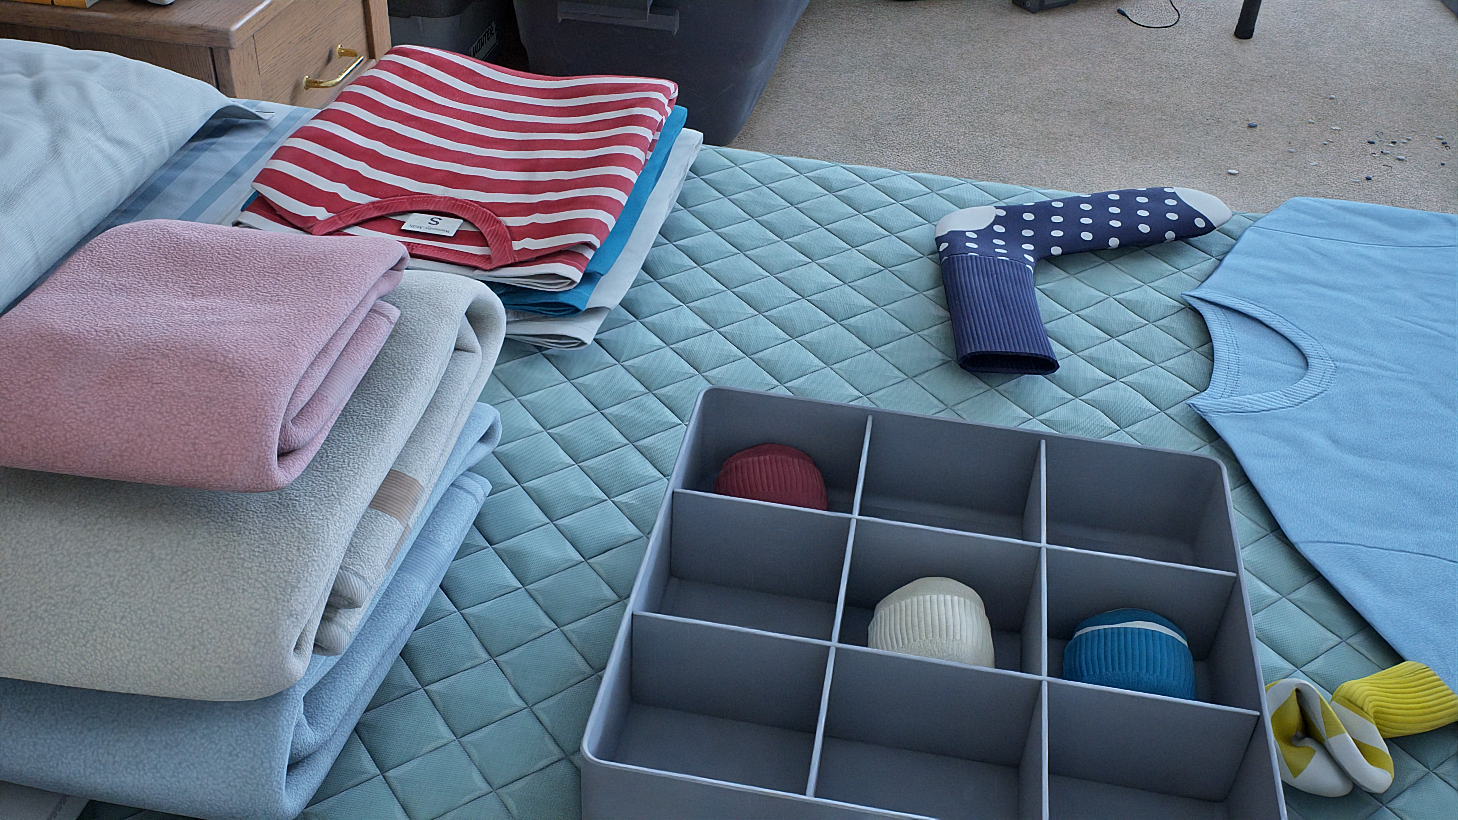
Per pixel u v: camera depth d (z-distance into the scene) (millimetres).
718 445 893
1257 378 1031
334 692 716
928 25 3147
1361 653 820
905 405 1001
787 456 850
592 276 1052
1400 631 822
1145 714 688
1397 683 772
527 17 2464
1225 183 2579
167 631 630
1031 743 691
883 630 747
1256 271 1152
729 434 886
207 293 710
